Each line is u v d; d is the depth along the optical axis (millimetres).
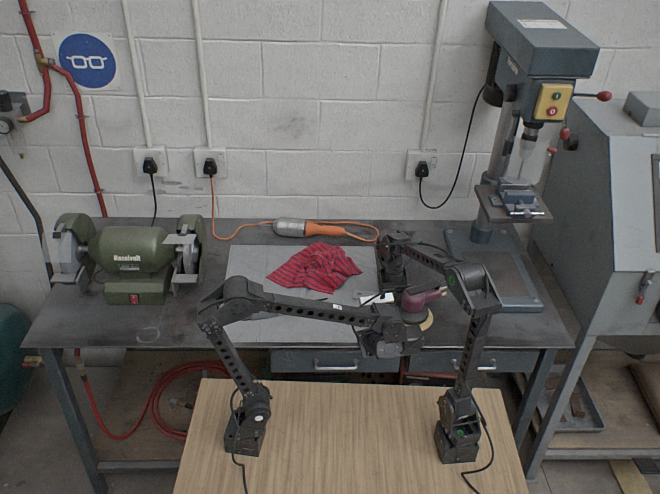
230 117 2050
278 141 2112
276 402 1724
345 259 2066
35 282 2484
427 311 1845
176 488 1495
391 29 1882
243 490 1496
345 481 1525
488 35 1903
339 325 1825
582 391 2531
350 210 2306
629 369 2663
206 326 1267
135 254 1773
